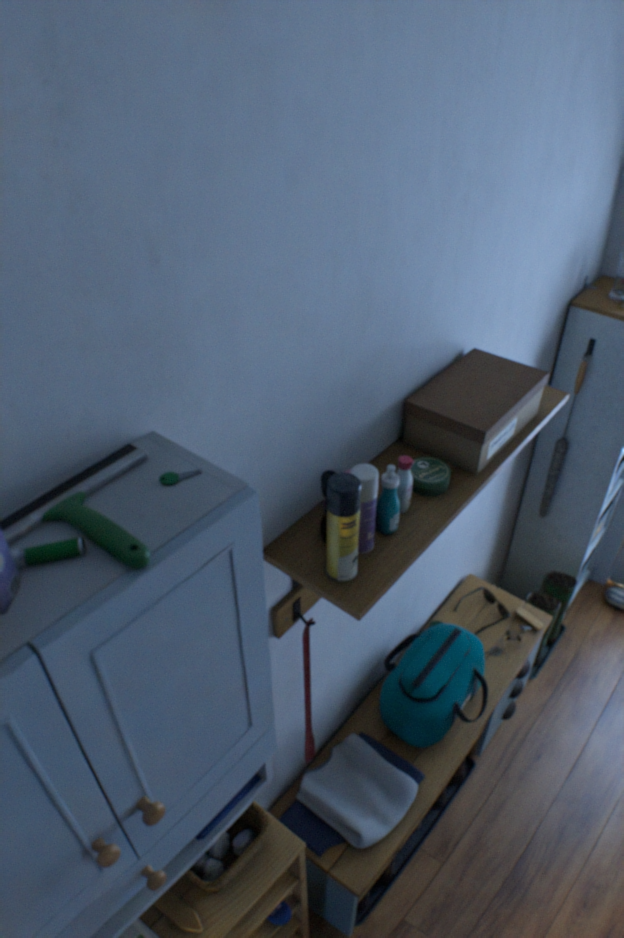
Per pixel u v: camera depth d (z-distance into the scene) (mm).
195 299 838
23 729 605
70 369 730
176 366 857
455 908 1896
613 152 1961
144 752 790
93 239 689
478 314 1589
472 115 1206
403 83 1003
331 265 1041
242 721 972
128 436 837
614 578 2969
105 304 733
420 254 1253
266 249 907
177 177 743
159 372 837
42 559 661
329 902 1741
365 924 1864
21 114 568
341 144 946
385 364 1312
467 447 1365
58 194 636
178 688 796
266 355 997
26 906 708
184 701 819
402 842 1841
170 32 653
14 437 705
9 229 610
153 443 844
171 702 796
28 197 612
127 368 794
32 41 542
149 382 830
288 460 1162
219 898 1216
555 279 1951
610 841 2040
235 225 844
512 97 1303
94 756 712
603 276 2293
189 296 828
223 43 713
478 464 1368
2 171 579
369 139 993
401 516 1280
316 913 1894
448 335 1498
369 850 1643
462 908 1895
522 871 1983
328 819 1681
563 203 1765
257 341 968
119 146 668
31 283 652
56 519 717
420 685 1797
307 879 1749
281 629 1359
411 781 1744
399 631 2068
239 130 787
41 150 602
